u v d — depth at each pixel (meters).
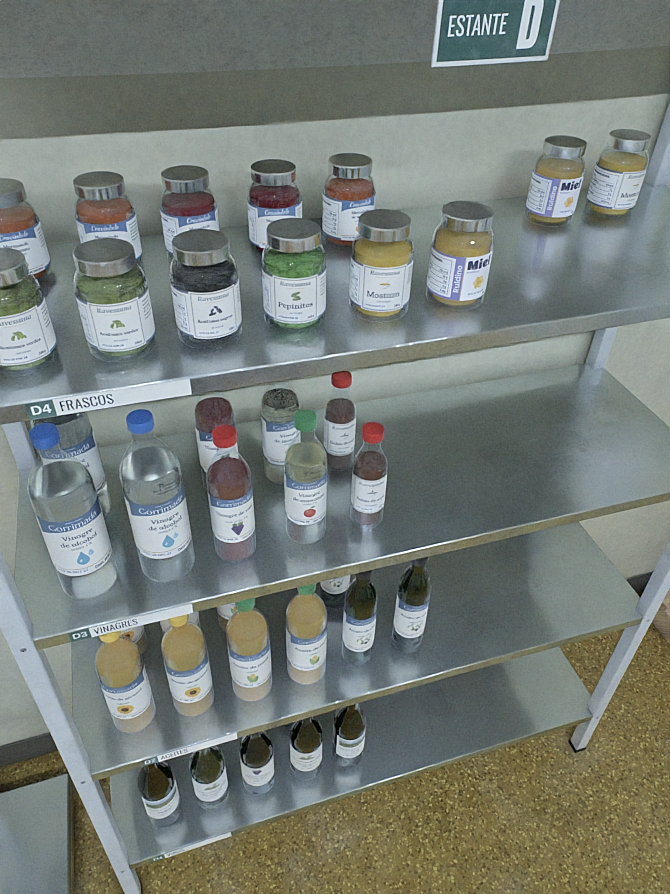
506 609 1.486
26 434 1.174
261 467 1.224
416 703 1.755
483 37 0.629
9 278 0.689
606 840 1.703
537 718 1.733
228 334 0.795
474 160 1.148
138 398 0.753
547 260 1.002
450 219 0.821
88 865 1.636
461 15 0.612
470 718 1.728
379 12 0.967
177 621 1.127
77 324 0.836
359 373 1.356
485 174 1.170
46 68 0.891
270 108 1.000
